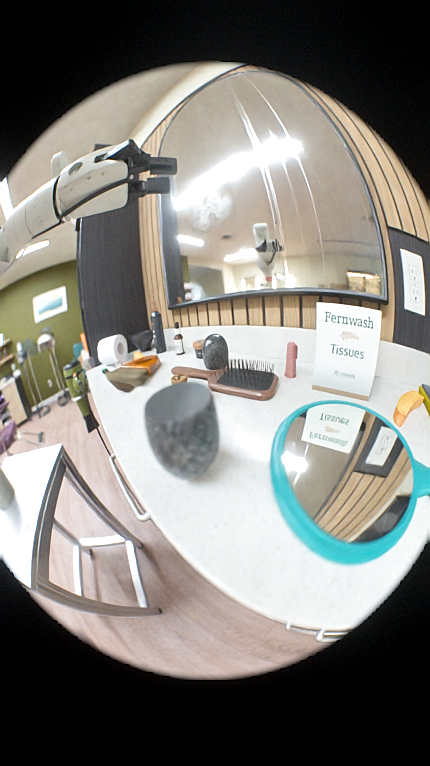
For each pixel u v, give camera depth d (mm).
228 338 458
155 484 123
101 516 366
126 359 602
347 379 175
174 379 291
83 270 460
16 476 121
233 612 210
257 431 172
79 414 1784
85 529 494
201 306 503
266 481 114
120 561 399
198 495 113
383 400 138
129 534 473
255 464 133
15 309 1200
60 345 2368
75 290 2436
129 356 645
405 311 114
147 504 104
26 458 196
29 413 1622
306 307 291
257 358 391
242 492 110
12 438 492
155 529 621
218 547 72
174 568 428
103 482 872
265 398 219
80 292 762
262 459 136
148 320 783
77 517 544
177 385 139
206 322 511
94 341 572
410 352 116
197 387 131
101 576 271
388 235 86
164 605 236
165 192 156
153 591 295
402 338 135
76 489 305
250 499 102
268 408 206
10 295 983
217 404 235
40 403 1994
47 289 1835
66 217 89
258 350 403
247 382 245
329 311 171
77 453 1102
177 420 94
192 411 101
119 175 86
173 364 440
